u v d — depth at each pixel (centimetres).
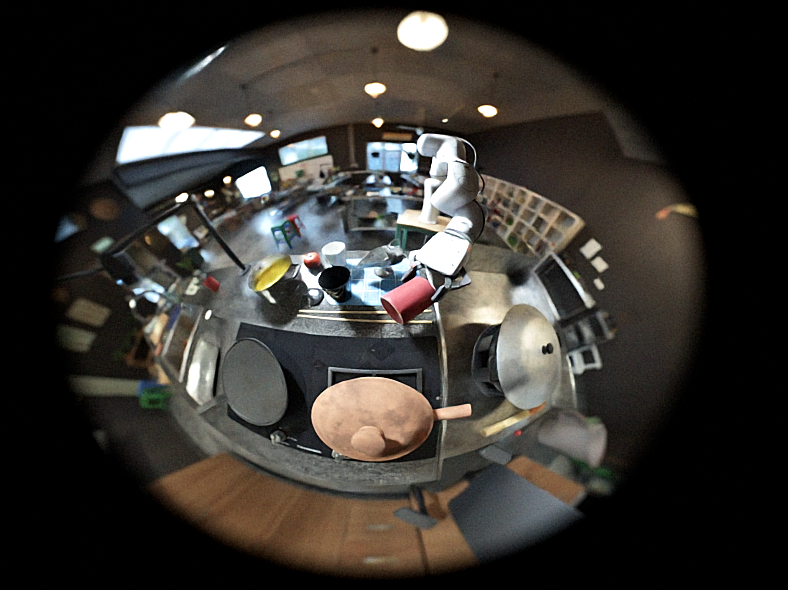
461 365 38.9
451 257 25.7
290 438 15.0
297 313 40.4
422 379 28.9
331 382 27.2
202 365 21.5
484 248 49.7
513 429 16.1
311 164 351.7
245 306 41.0
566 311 103.5
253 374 22.3
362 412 13.1
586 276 62.9
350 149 309.0
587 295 52.9
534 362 19.6
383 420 12.2
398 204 321.0
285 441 13.8
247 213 355.1
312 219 274.2
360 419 12.2
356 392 16.3
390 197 147.4
